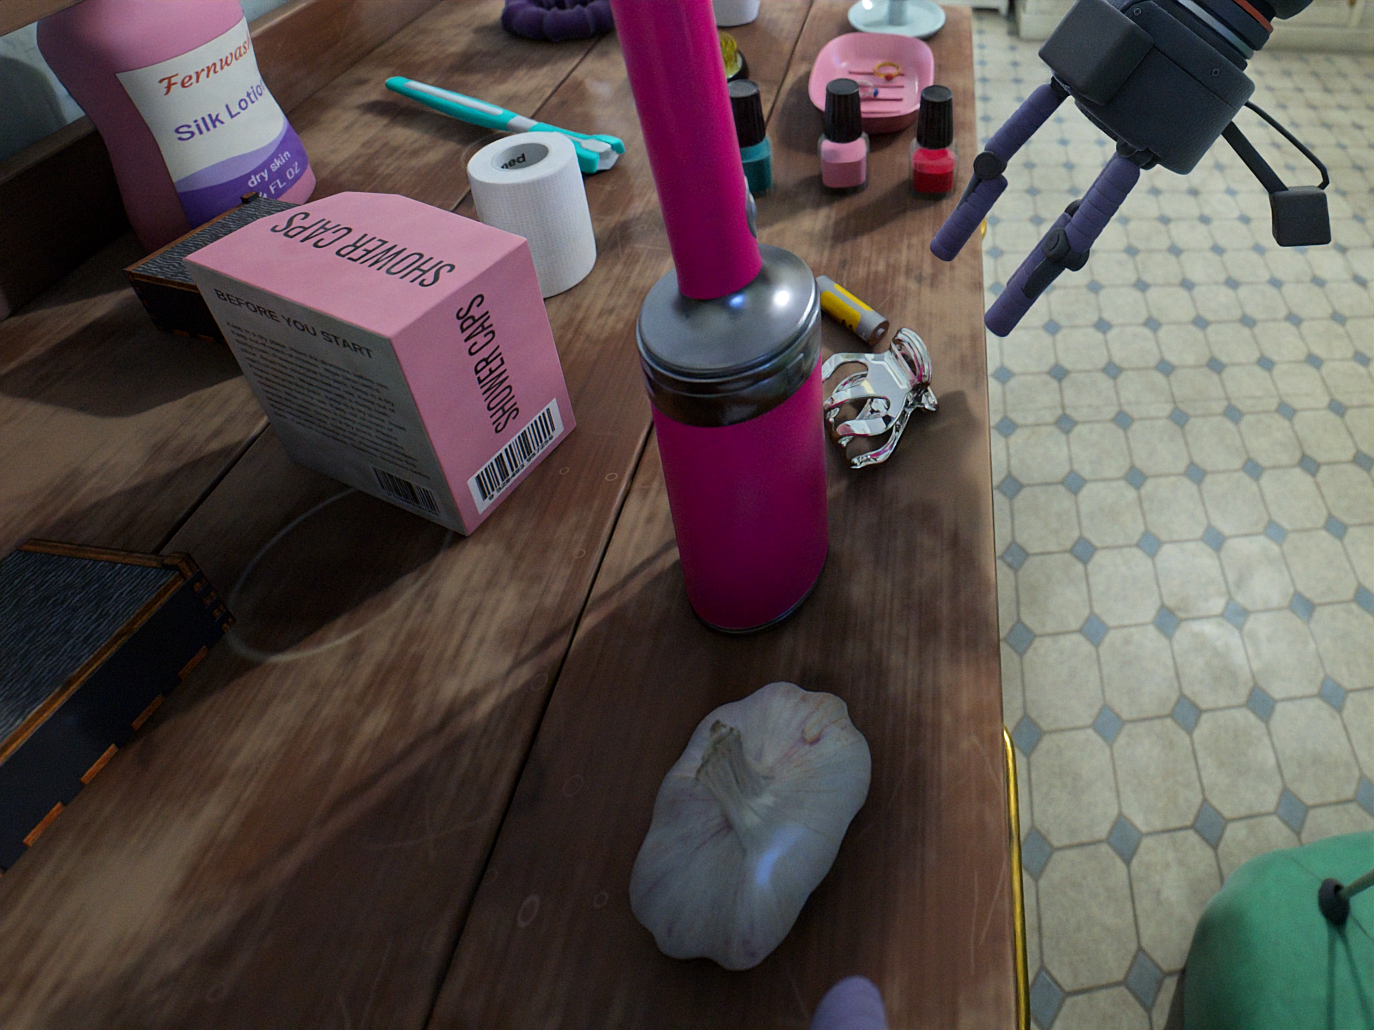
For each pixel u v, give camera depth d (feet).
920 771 0.815
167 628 0.780
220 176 1.237
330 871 0.700
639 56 0.617
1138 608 3.466
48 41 1.063
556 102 1.762
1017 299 1.078
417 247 0.903
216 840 0.707
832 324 1.314
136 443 1.000
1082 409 4.337
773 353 0.719
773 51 2.087
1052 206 5.869
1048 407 4.321
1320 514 3.969
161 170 1.180
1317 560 3.759
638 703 0.835
